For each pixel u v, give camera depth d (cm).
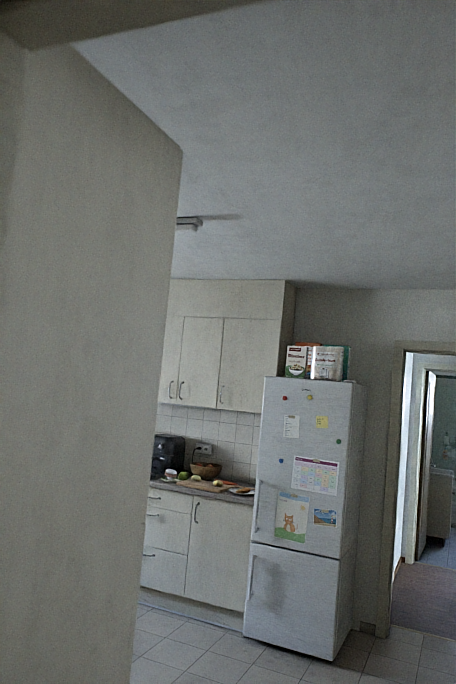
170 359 440.6
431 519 663.5
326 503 346.3
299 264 361.5
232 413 449.6
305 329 434.3
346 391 349.5
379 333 411.2
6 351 82.5
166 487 397.1
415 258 320.6
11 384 83.7
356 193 228.9
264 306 414.9
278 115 170.8
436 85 147.2
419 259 322.0
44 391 90.3
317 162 202.2
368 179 213.4
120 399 110.4
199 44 139.0
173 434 468.8
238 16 127.3
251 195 242.6
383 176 209.2
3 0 61.6
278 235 299.9
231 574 373.8
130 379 113.3
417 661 353.9
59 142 90.7
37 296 87.8
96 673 107.5
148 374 119.6
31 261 86.2
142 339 116.7
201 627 374.4
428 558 598.8
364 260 335.8
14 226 82.7
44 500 91.6
